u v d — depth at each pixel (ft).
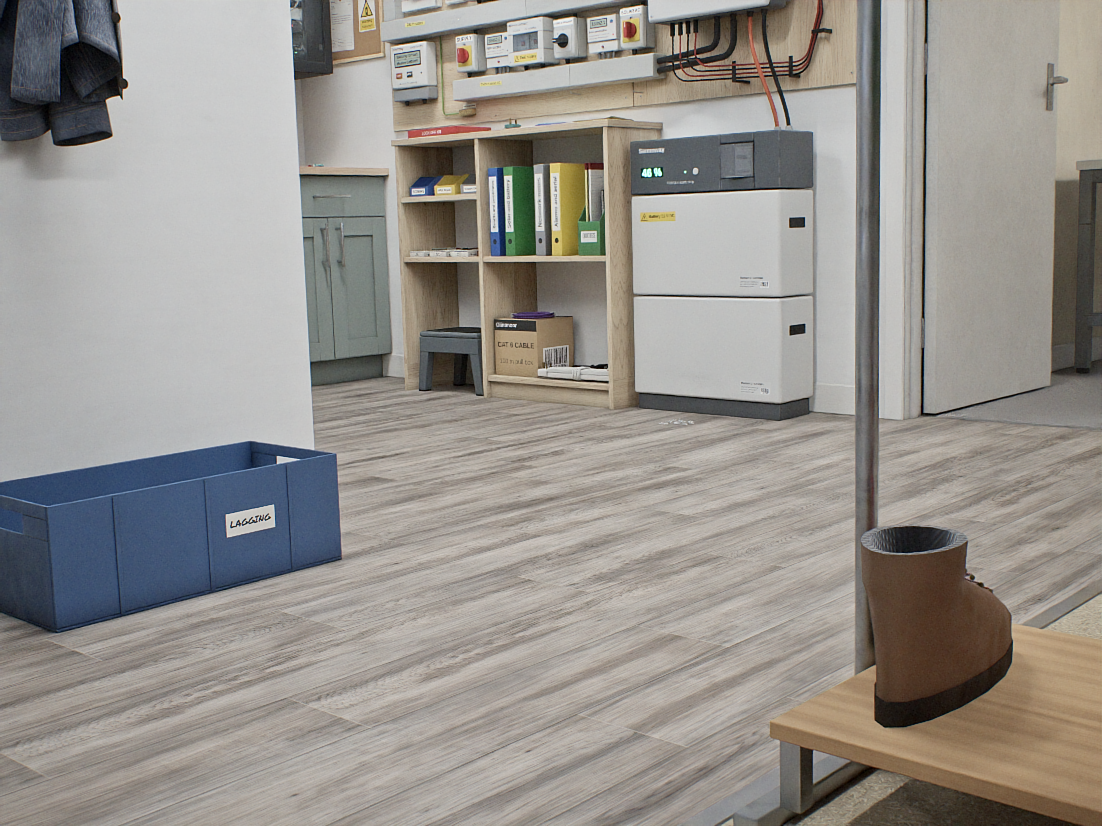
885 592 4.087
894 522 8.578
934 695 4.188
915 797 4.526
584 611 6.804
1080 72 16.398
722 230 13.156
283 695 5.699
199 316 8.276
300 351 8.872
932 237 12.808
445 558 7.979
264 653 6.276
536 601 7.010
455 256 15.583
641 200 13.791
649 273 13.836
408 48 16.538
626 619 6.646
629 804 4.533
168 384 8.147
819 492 9.580
